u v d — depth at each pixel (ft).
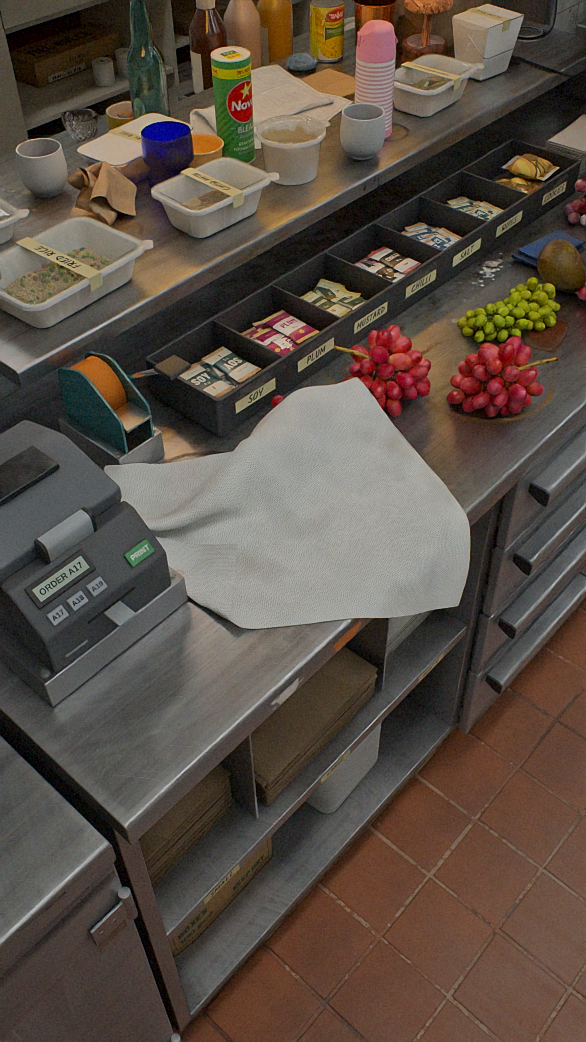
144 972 3.899
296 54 6.471
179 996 4.651
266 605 3.798
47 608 3.300
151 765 3.305
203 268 4.695
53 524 3.375
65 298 4.285
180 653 3.643
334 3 6.381
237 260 4.843
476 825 6.261
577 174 6.100
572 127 6.492
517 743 6.689
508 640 5.810
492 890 5.956
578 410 4.663
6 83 10.230
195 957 5.137
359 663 4.896
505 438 4.506
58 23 12.420
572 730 6.763
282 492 4.149
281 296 5.070
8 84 10.253
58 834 3.130
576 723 6.799
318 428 4.314
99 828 3.443
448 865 6.074
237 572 3.924
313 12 6.378
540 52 6.661
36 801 3.216
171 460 4.421
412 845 6.169
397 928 5.795
